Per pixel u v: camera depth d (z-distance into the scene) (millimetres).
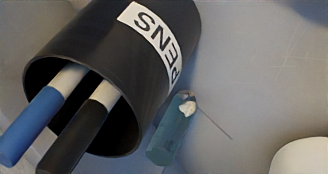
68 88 196
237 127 300
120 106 246
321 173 233
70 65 203
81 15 204
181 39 220
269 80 258
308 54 234
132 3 207
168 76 207
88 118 175
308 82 247
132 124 230
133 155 308
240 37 245
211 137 319
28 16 248
